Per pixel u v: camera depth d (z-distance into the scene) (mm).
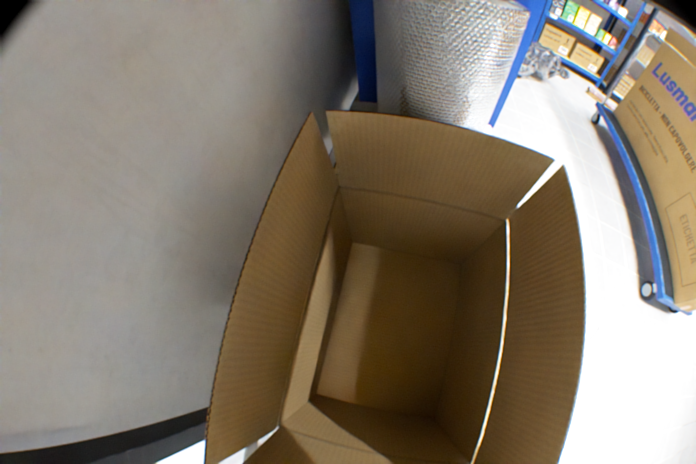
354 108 739
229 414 185
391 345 533
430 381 505
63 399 111
